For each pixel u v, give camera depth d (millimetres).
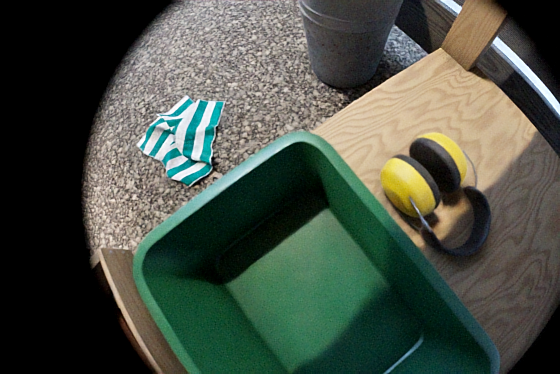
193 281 268
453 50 426
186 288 249
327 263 335
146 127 623
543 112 445
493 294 332
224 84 662
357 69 589
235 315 293
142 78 667
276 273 330
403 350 309
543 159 393
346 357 305
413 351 306
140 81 664
